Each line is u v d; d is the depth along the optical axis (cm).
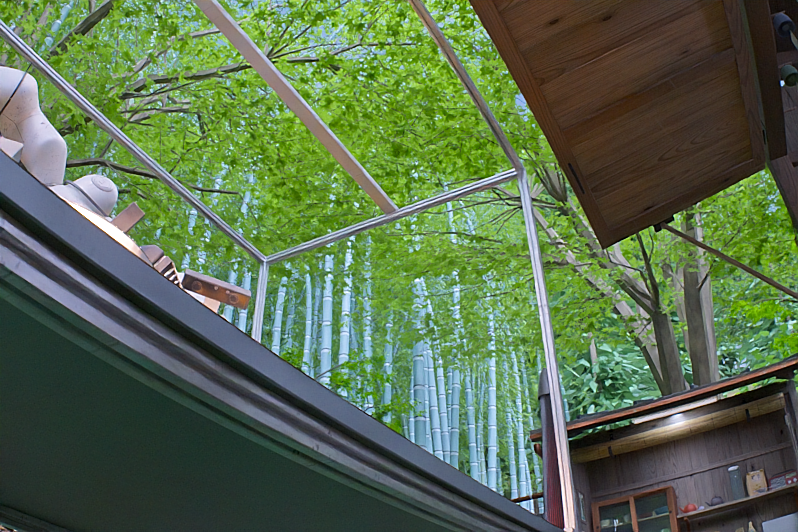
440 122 572.4
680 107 172.5
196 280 112.5
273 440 53.3
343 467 58.0
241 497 78.7
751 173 198.7
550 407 353.2
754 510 409.9
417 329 728.4
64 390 53.3
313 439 55.0
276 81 149.1
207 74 486.5
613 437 440.1
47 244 36.0
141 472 71.9
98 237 38.8
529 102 162.2
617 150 181.3
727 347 4362.3
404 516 86.0
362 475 60.1
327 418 56.8
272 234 488.0
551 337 142.9
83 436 62.8
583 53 154.5
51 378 51.4
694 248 507.3
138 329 41.8
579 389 1882.0
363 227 189.9
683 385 530.5
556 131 170.9
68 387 52.7
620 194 195.4
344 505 80.9
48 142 102.5
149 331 42.1
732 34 154.1
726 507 409.7
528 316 644.0
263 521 89.3
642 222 205.4
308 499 78.7
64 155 107.0
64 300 36.0
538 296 150.0
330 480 71.9
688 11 148.5
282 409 52.5
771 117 180.5
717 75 165.5
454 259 472.2
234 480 72.7
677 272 634.3
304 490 75.4
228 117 383.0
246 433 51.2
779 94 172.9
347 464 58.3
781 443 424.1
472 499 79.6
